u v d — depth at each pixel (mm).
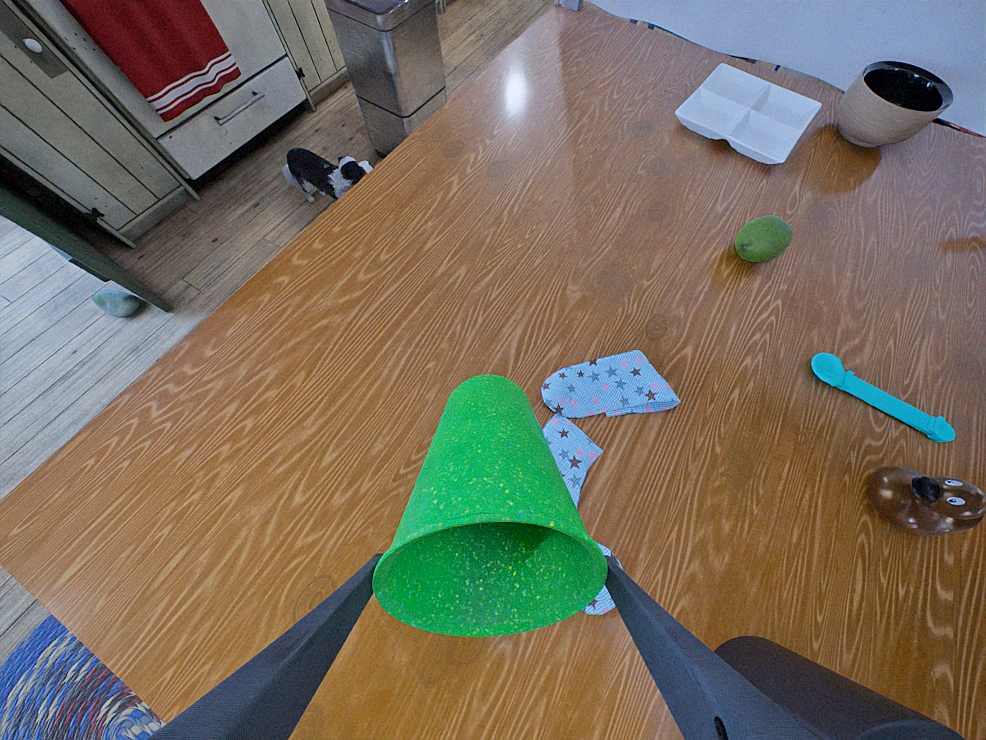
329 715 304
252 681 67
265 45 1582
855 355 460
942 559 368
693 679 72
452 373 432
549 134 615
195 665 314
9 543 347
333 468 384
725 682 69
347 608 101
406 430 402
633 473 392
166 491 369
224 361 429
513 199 551
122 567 342
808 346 463
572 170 581
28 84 1132
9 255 1522
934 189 589
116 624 324
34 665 983
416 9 1308
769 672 275
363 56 1386
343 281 480
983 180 601
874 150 624
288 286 474
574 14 776
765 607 345
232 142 1647
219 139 1598
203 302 1462
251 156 1809
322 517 364
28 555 344
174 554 347
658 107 655
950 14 566
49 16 1080
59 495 365
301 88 1799
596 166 587
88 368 1334
